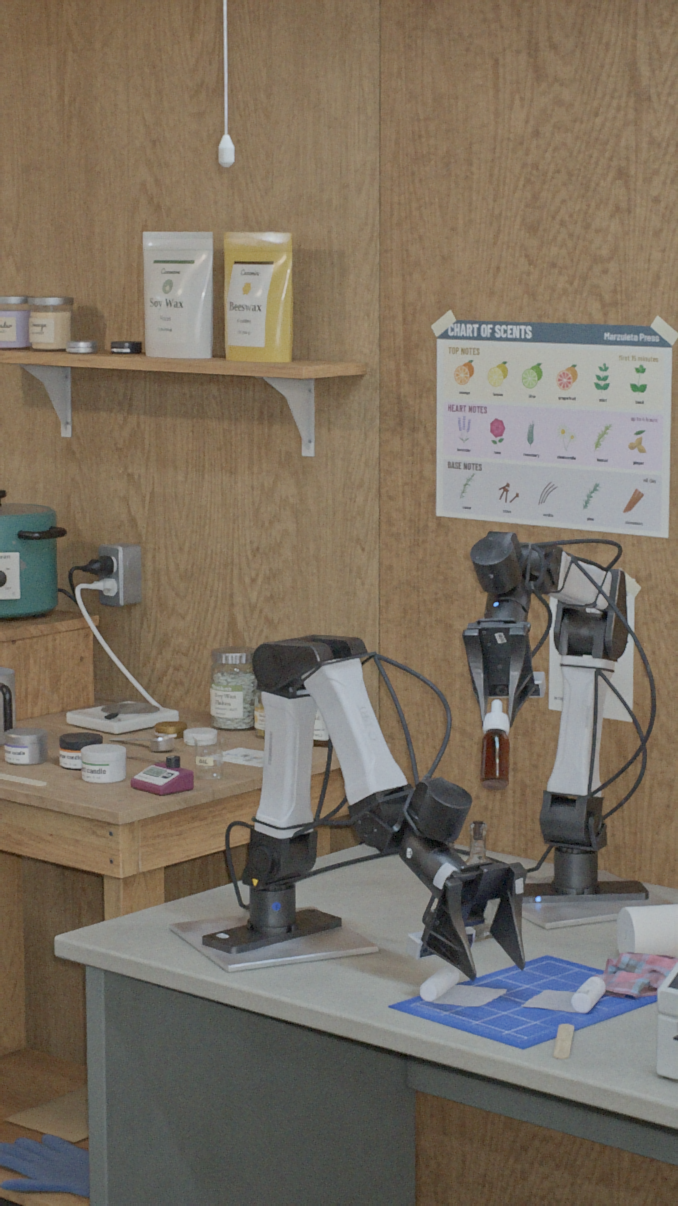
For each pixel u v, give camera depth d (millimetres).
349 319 3823
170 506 4125
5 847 3630
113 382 4179
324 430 3883
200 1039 3487
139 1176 3418
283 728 3190
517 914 2997
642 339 3475
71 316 4227
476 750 3758
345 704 3108
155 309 3954
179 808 3509
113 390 4181
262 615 4017
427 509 3766
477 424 3683
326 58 3792
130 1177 3404
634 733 3564
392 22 3700
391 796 3080
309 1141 3699
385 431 3802
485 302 3648
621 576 3421
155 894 3588
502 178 3602
